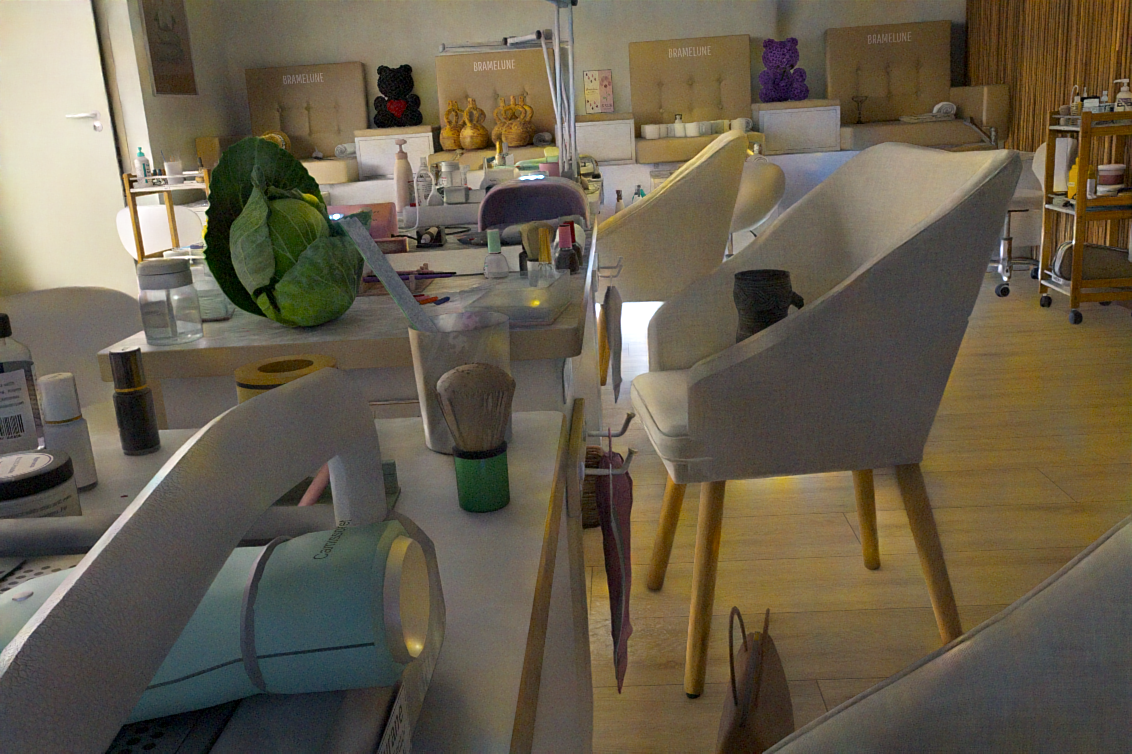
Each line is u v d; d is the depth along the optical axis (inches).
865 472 81.20
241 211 47.41
